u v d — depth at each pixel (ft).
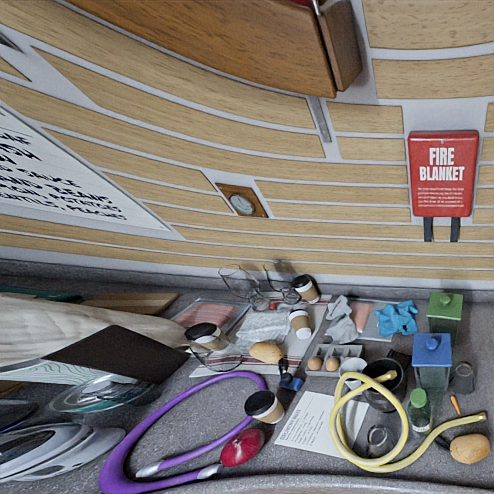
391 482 2.137
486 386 2.738
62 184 3.016
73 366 2.813
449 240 2.918
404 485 2.122
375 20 1.885
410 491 2.104
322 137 2.294
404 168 2.404
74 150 2.784
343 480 2.160
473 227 2.767
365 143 2.294
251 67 1.665
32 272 3.852
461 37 1.880
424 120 2.155
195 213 2.995
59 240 3.508
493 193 2.499
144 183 2.859
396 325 3.192
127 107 2.470
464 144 2.115
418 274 3.304
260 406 2.323
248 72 1.680
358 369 2.707
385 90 2.053
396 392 2.214
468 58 1.925
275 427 2.543
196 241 3.282
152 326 3.114
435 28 1.870
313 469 2.305
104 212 3.155
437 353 2.343
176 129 2.481
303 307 3.544
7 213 3.362
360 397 2.696
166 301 3.601
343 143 2.313
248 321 3.236
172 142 2.554
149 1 1.647
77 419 2.781
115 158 2.753
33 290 3.698
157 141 2.577
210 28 1.629
